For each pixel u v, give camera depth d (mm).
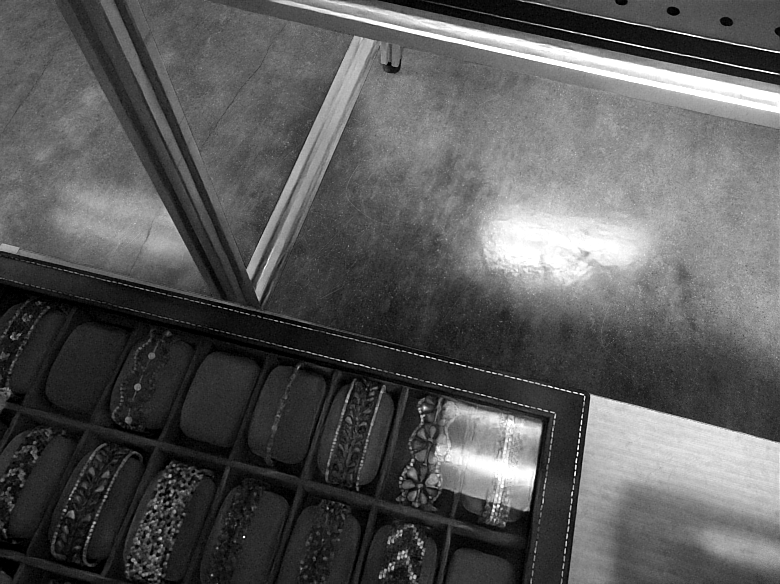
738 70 333
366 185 1279
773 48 319
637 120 1353
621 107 1368
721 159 1309
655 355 1124
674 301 1170
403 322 1149
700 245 1221
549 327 1146
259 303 925
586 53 363
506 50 378
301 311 1158
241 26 1468
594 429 558
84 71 1405
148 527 443
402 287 1180
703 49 328
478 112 1361
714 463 546
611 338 1137
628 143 1326
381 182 1282
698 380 1104
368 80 1399
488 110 1364
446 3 348
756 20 327
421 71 1411
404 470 463
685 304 1167
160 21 1473
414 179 1286
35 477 463
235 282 815
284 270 1194
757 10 330
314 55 1430
